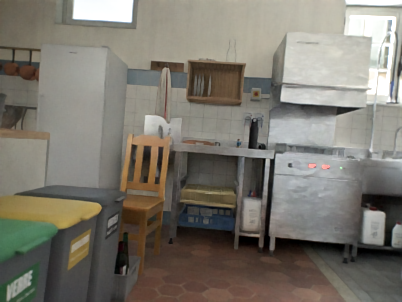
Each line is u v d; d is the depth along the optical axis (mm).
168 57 3568
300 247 3170
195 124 3560
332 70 2743
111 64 3066
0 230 858
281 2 3486
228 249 2915
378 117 3445
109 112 3109
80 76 2943
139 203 2297
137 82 3589
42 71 2962
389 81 3574
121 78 3389
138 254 2207
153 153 2661
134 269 2118
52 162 2973
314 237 2794
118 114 3380
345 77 2738
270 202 2851
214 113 3545
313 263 2741
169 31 3562
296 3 3477
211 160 3557
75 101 2950
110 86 3083
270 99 3373
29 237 848
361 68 2729
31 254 873
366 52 2724
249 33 3512
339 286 2299
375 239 2867
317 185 2784
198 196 3105
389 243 2983
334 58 2740
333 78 2743
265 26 3501
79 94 2947
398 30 3549
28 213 1062
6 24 3667
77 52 2940
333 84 2744
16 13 3658
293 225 2802
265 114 3513
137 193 3613
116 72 3222
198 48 3547
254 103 3518
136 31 3583
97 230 1402
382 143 3448
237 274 2359
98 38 3610
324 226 2787
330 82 2745
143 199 2466
